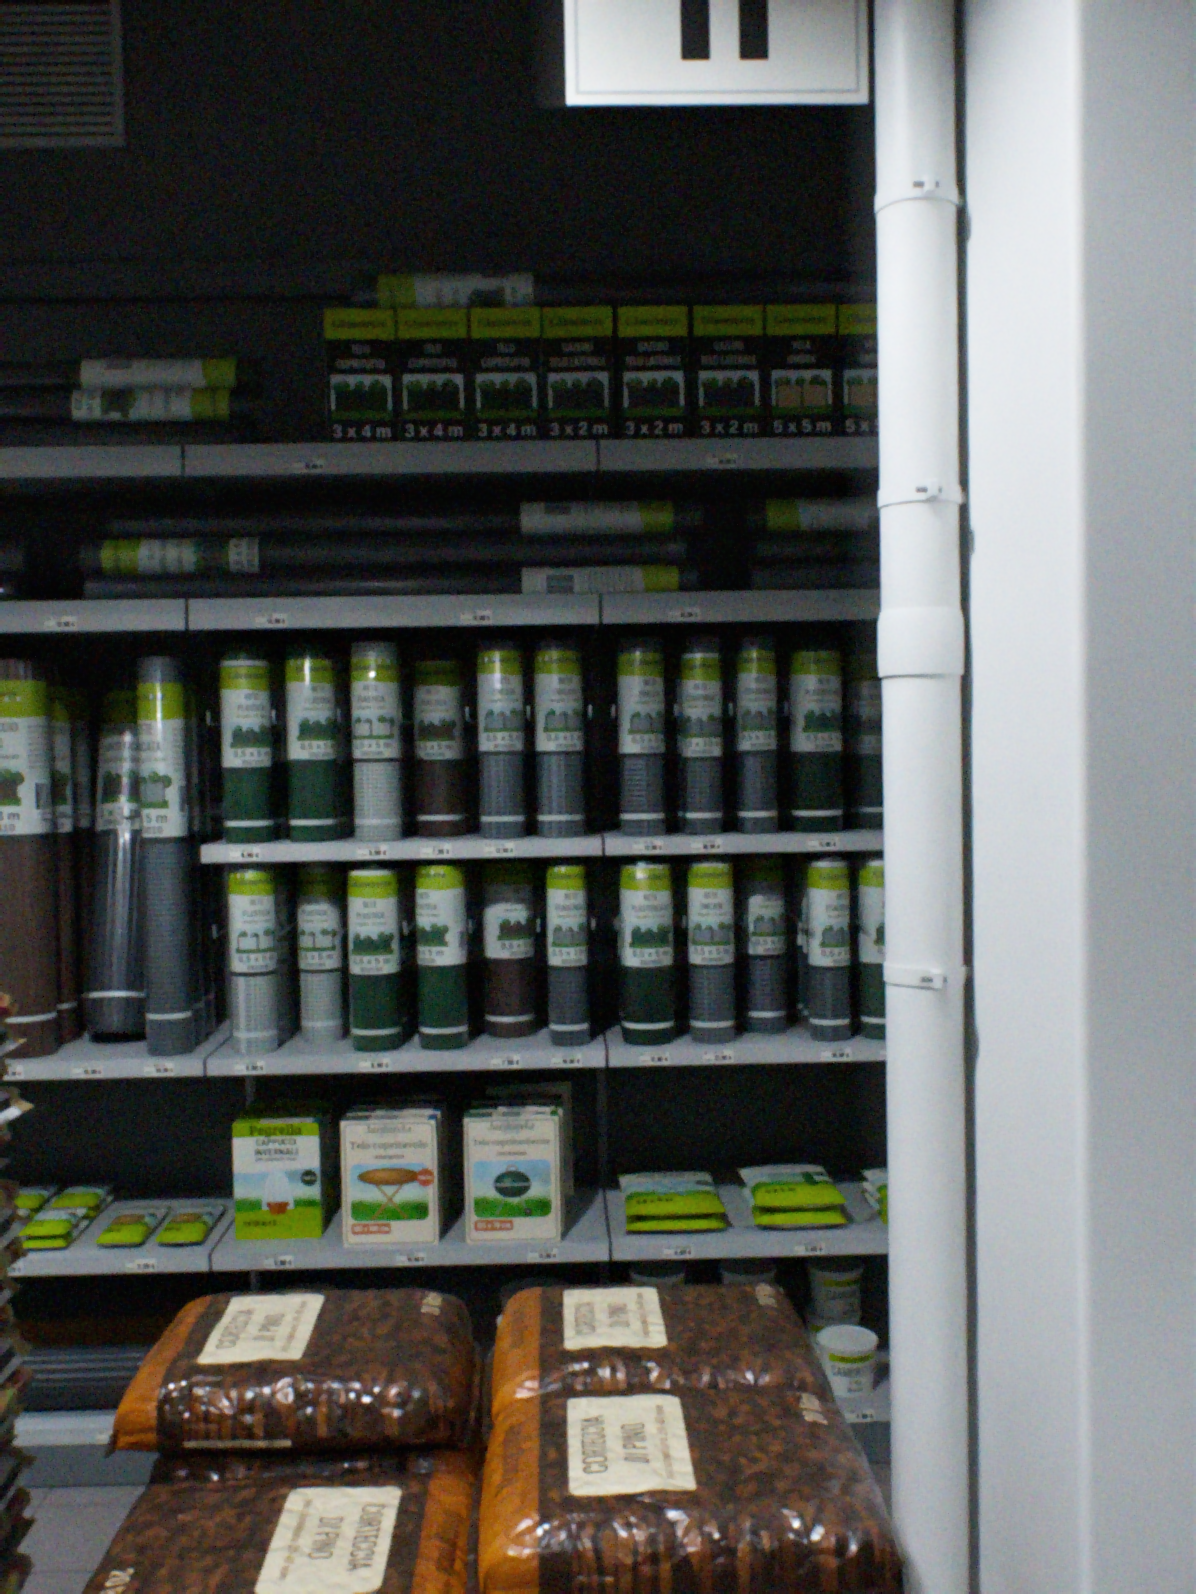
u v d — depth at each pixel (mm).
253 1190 3808
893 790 1927
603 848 3867
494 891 3883
